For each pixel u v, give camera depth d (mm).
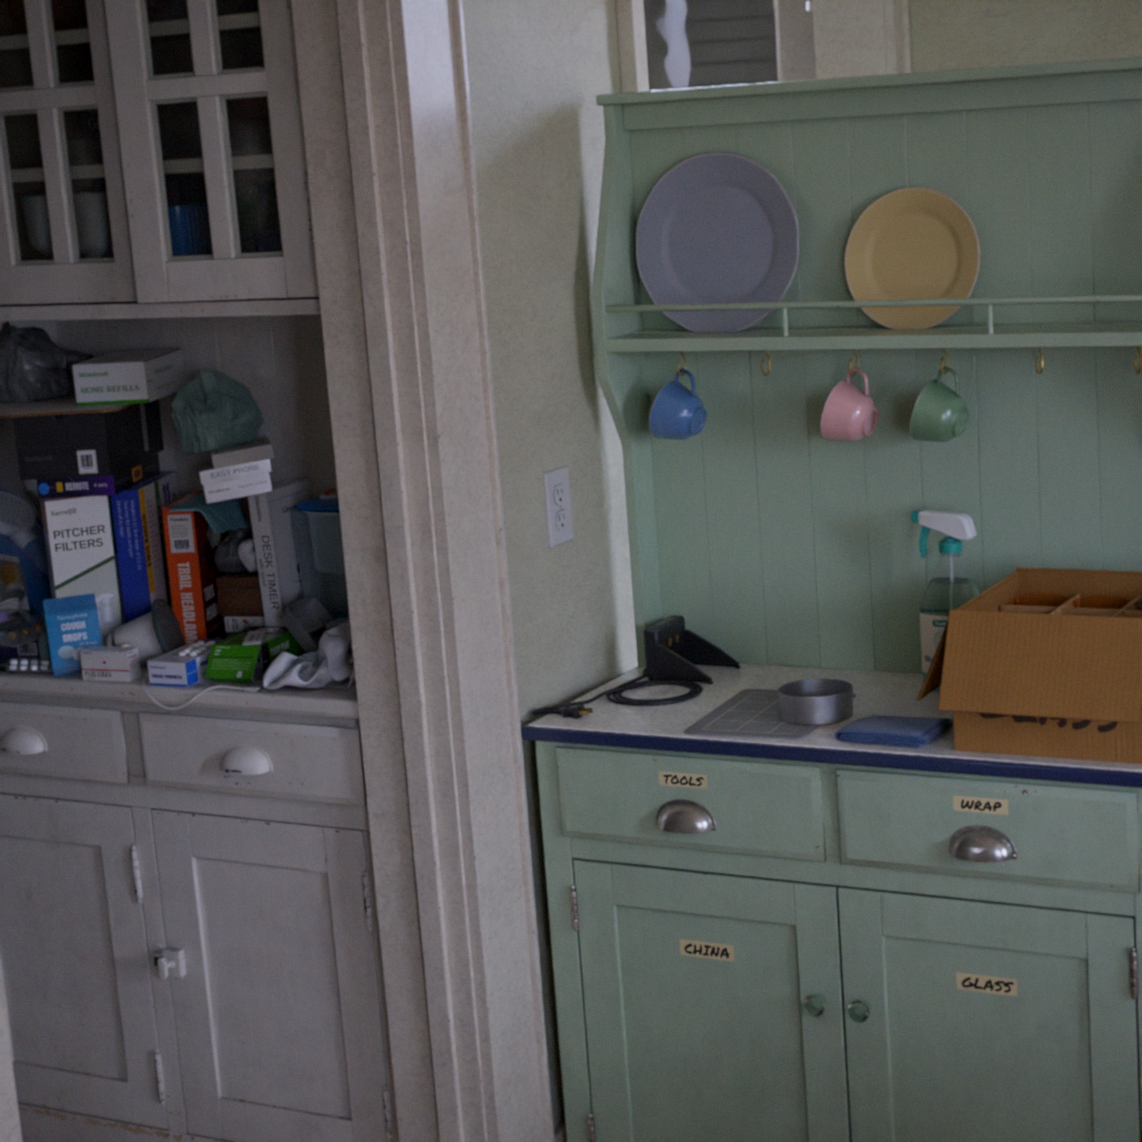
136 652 3728
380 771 3490
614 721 3509
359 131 3264
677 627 3764
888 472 3602
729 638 3790
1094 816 3132
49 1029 3983
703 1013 3508
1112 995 3186
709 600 3793
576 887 3559
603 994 3576
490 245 3465
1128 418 3409
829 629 3703
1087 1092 3242
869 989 3359
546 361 3615
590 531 3751
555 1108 3718
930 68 4739
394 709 3454
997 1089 3306
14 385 3879
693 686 3654
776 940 3424
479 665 3440
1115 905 3158
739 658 3789
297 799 3602
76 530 3792
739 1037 3488
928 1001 3328
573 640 3716
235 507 3877
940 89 3421
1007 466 3510
